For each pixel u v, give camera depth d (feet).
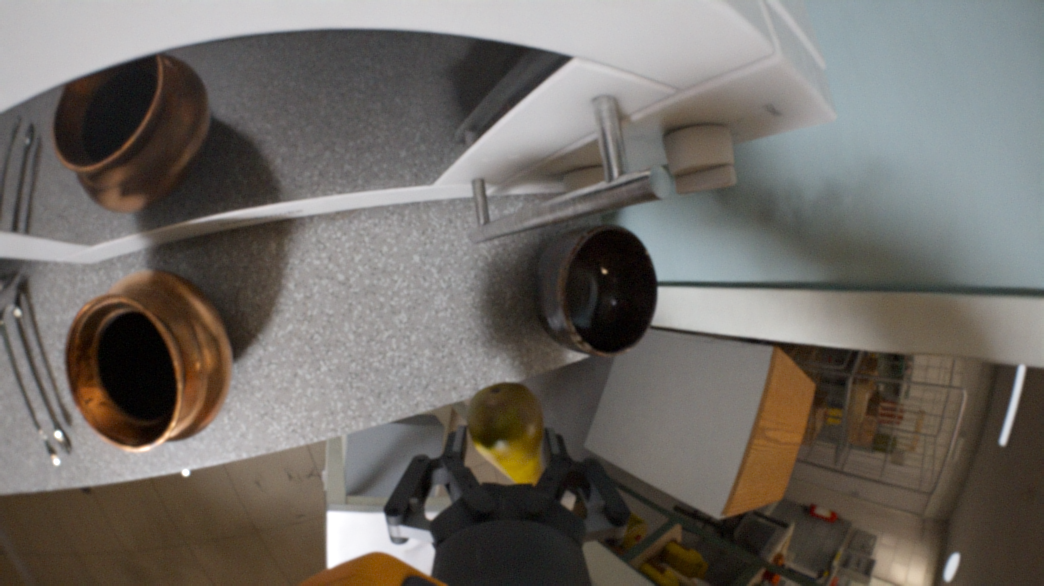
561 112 0.426
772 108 0.419
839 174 0.923
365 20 0.178
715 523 5.941
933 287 0.683
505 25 0.221
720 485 3.213
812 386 4.412
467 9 0.194
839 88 0.822
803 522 9.540
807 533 8.937
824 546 7.987
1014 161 0.341
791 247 1.158
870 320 0.881
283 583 2.784
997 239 0.451
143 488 1.974
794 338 1.164
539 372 1.156
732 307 1.407
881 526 7.448
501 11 0.203
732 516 8.599
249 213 0.562
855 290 0.934
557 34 0.242
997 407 4.186
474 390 1.035
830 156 0.935
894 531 6.870
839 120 0.864
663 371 4.552
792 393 3.775
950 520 5.266
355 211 0.838
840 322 0.986
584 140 0.578
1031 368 2.567
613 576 3.044
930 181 0.632
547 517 0.532
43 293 0.325
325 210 0.731
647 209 1.784
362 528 1.094
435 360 0.969
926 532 5.771
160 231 0.445
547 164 0.711
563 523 0.518
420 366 0.946
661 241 1.748
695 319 1.597
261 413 0.710
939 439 6.481
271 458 2.914
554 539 0.409
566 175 0.817
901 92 0.630
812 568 7.365
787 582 5.515
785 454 3.927
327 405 0.808
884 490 8.341
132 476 0.470
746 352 3.637
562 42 0.256
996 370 4.667
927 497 6.576
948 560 3.944
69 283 0.386
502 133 0.480
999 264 0.454
